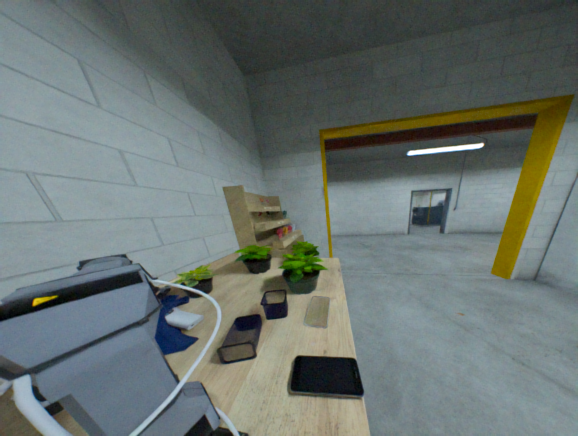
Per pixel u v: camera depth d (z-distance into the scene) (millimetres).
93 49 473
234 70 1243
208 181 890
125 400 123
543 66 1092
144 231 568
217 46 1055
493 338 915
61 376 101
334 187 4394
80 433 222
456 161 3751
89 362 110
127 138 539
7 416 246
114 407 119
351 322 1098
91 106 460
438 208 5831
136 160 560
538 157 1296
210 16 962
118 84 525
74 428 228
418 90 1238
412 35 1123
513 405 610
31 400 92
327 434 209
